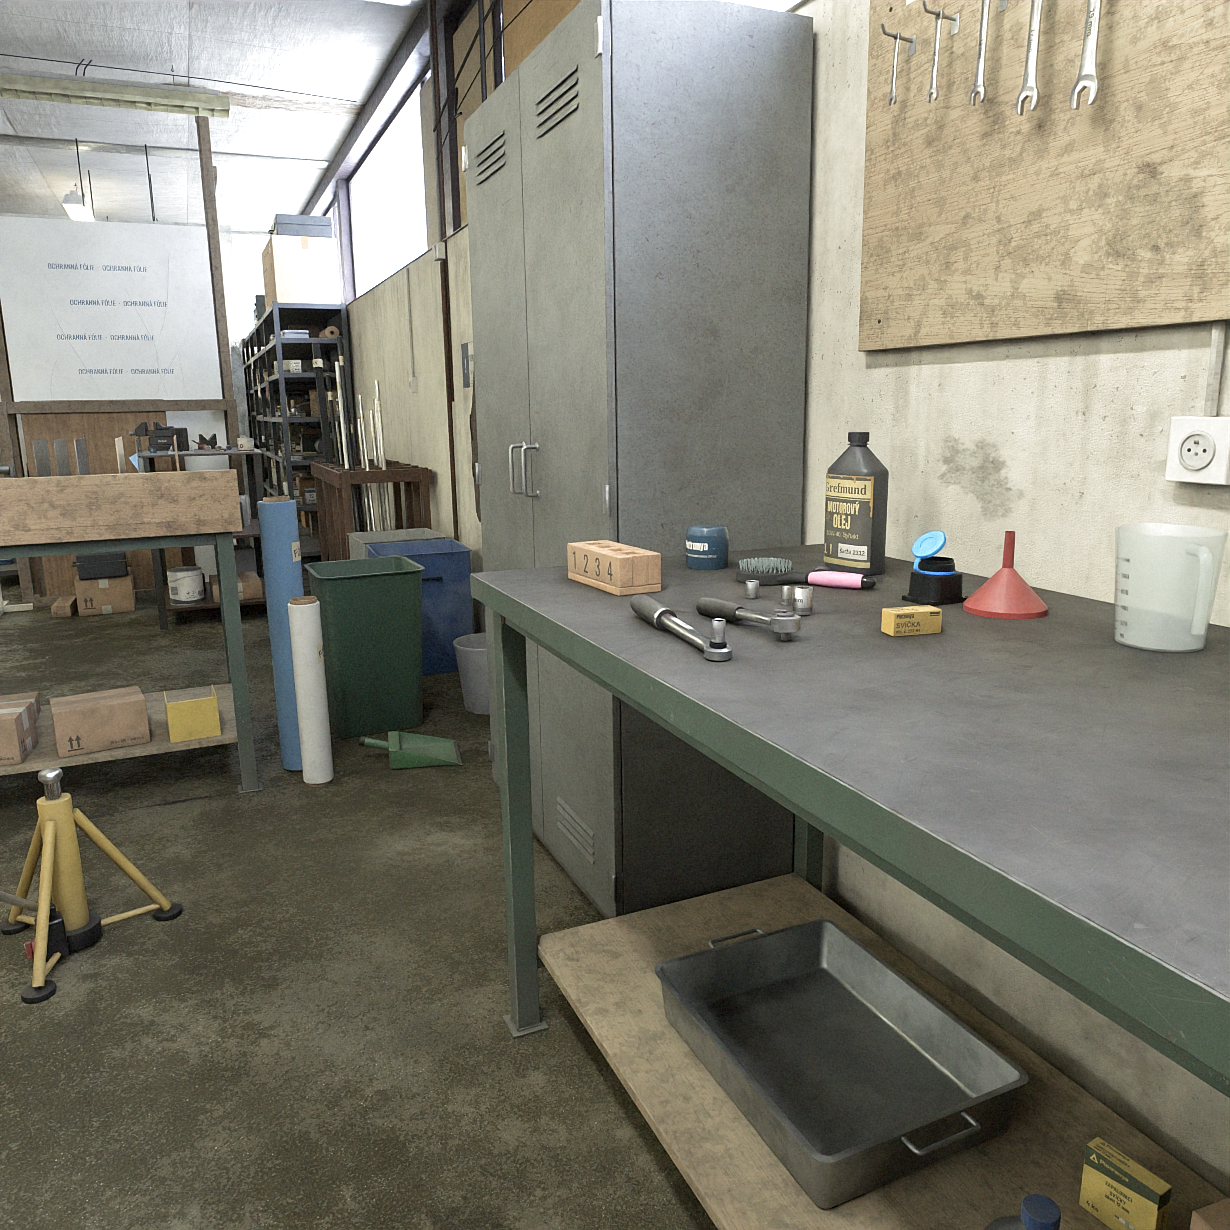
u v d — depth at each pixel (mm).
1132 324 1272
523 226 2128
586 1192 1429
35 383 5850
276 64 5552
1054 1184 1220
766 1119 1276
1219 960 484
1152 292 1241
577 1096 1631
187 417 6235
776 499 1996
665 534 1902
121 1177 1463
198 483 2717
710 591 1474
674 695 971
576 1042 1772
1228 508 1207
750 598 1411
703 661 1071
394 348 5798
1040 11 1308
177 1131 1558
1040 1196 916
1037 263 1402
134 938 2138
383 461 5180
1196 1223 1016
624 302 1775
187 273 6077
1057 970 595
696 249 1815
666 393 1845
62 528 2597
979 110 1471
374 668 3420
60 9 4749
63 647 4832
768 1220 1173
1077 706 895
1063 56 1325
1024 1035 1618
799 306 1932
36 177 8142
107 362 5992
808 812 836
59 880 2051
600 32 1659
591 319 1829
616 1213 1391
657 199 1764
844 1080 1412
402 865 2472
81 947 2075
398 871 2440
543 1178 1456
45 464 2836
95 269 5864
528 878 1746
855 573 1595
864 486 1557
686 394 1863
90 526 2624
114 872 2448
